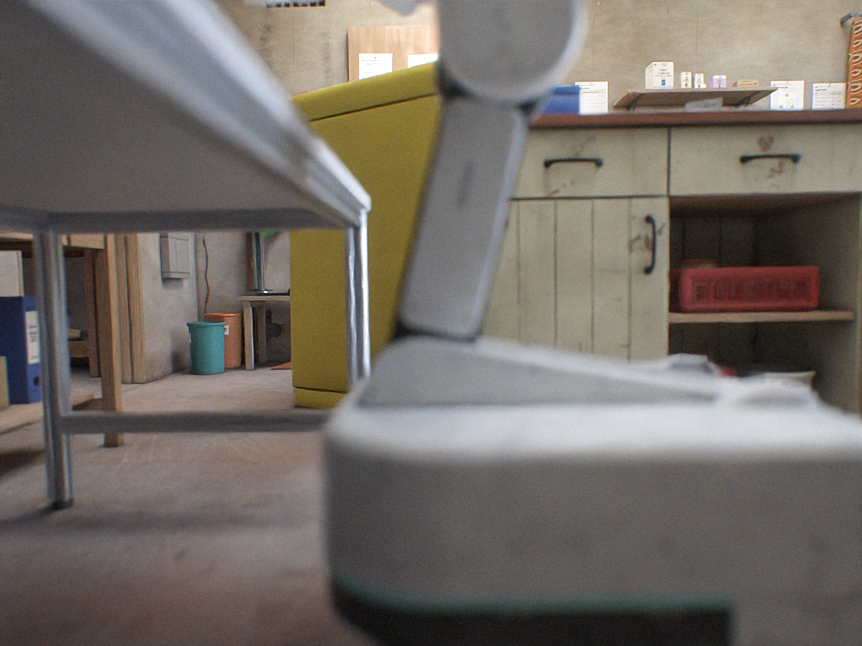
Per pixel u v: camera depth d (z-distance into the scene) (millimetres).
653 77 3826
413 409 685
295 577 1110
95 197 1175
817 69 4036
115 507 1480
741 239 2091
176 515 1422
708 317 1611
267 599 1034
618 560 542
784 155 1509
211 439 2120
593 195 1564
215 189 1103
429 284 731
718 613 548
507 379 696
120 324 3360
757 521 539
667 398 695
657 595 543
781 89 4042
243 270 4157
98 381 3486
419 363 697
